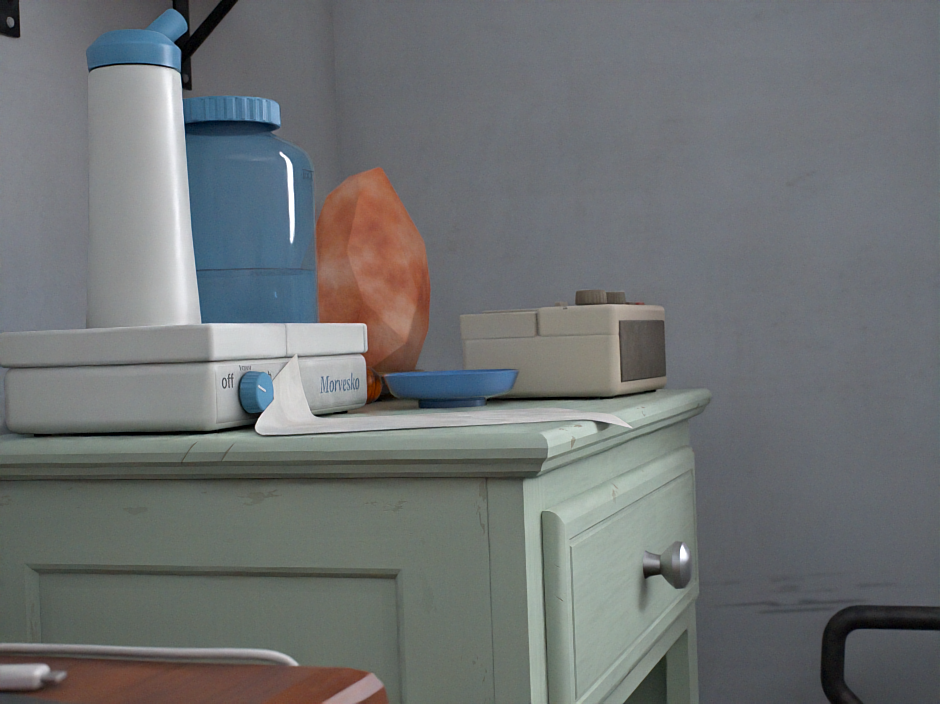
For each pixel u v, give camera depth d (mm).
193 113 945
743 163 1498
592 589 826
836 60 1468
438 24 1598
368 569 763
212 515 791
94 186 853
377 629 767
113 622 816
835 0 1467
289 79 1519
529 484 748
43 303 1090
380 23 1618
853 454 1468
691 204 1515
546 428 757
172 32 881
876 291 1459
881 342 1458
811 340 1479
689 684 1175
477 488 744
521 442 722
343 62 1633
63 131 1123
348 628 772
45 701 412
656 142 1525
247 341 847
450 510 749
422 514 753
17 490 829
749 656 1502
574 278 1554
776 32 1486
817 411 1478
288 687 460
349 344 992
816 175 1475
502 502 740
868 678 1466
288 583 782
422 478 753
